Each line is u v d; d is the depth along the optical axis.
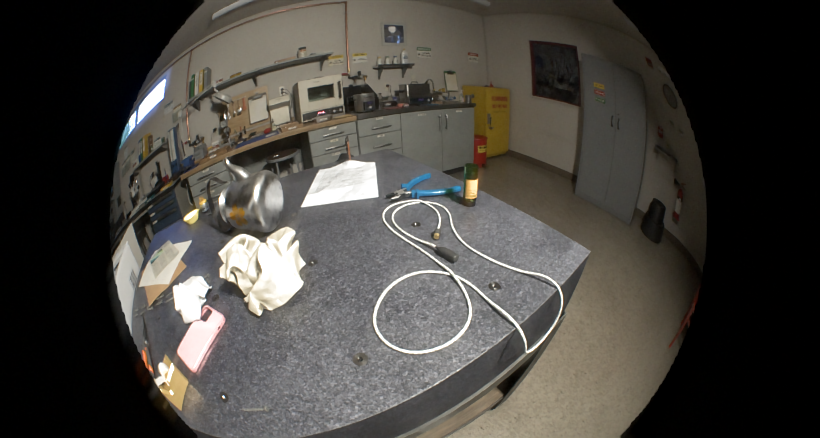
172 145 1.488
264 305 0.337
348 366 0.277
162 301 0.307
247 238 0.396
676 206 1.289
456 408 0.389
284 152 2.269
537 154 3.405
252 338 0.299
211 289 0.381
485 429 0.759
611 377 0.740
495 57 3.285
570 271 0.387
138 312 0.226
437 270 0.428
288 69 2.188
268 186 0.509
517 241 0.479
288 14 1.775
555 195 2.609
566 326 1.172
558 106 2.746
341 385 0.252
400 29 2.651
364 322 0.340
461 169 3.286
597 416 0.556
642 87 1.122
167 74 1.027
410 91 2.594
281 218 0.618
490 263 0.432
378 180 0.786
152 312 0.265
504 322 0.321
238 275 0.341
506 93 3.325
